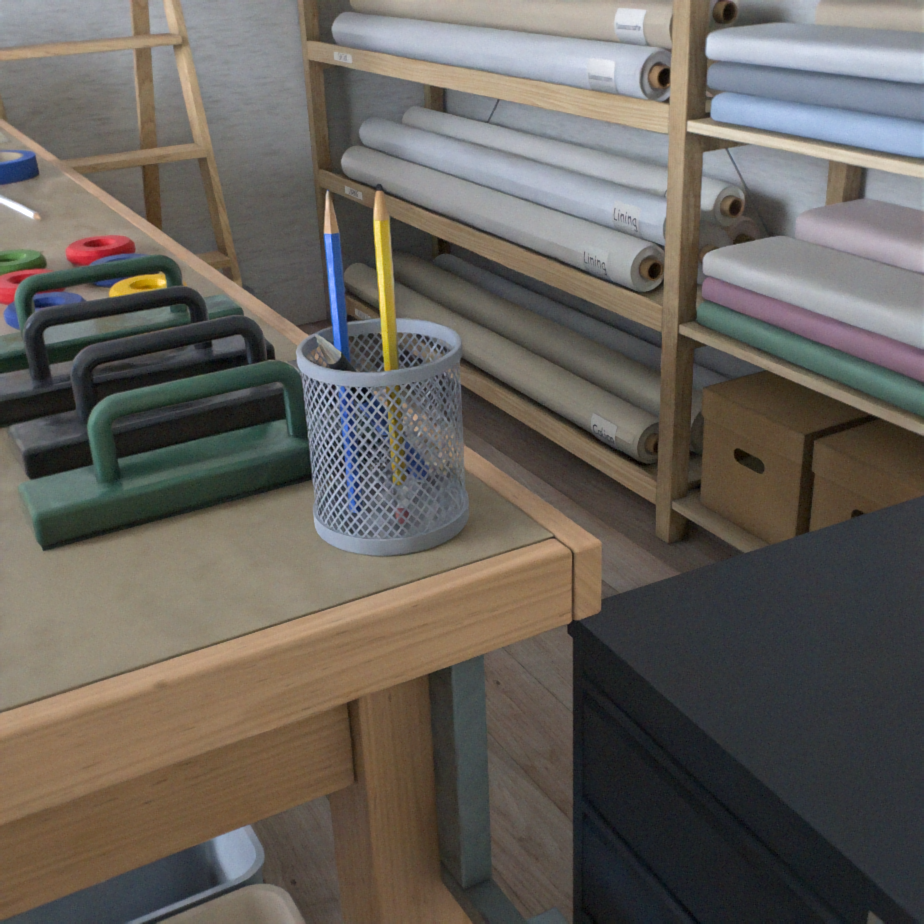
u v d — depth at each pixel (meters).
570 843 1.647
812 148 1.799
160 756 0.511
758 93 1.892
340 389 0.594
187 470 0.638
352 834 0.693
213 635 0.530
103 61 3.226
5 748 0.473
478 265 3.783
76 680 0.503
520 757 1.817
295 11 3.430
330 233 0.559
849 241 2.083
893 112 1.669
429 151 3.065
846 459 1.937
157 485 0.625
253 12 3.373
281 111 3.515
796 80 1.812
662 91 2.204
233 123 3.459
